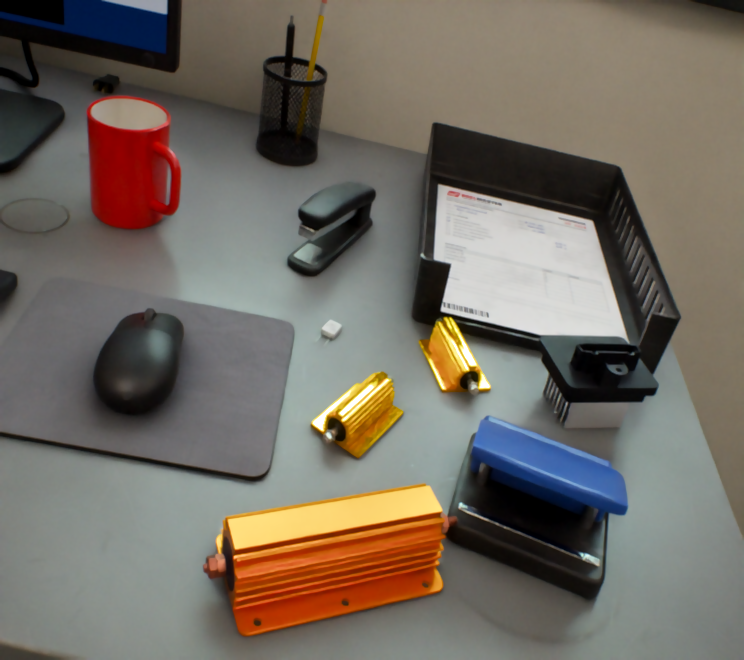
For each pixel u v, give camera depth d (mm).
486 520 557
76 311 680
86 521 516
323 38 1115
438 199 993
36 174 862
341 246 847
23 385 597
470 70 1113
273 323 720
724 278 1219
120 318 684
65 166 888
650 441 695
